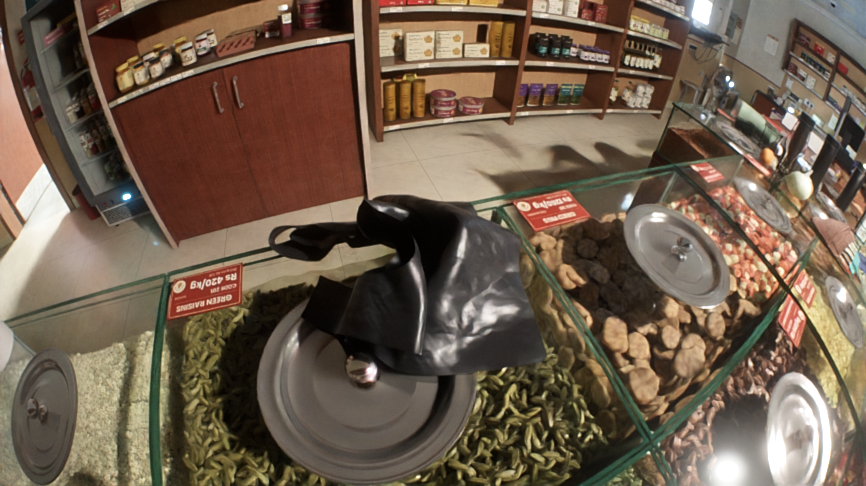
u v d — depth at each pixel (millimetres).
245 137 1347
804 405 194
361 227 309
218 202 1512
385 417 246
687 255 376
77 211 1759
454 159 2139
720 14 2487
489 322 297
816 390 192
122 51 949
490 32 2025
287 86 1265
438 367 266
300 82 1275
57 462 132
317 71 1269
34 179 1803
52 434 155
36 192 1845
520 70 2196
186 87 1069
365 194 1833
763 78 2769
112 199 1481
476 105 2318
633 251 367
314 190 1694
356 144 1596
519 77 2237
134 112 1013
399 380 268
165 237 1590
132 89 959
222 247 1555
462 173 2031
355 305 258
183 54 977
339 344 290
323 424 238
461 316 283
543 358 274
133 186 1480
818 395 186
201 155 1308
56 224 1647
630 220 408
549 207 418
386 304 253
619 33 2195
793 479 135
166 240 1574
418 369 264
